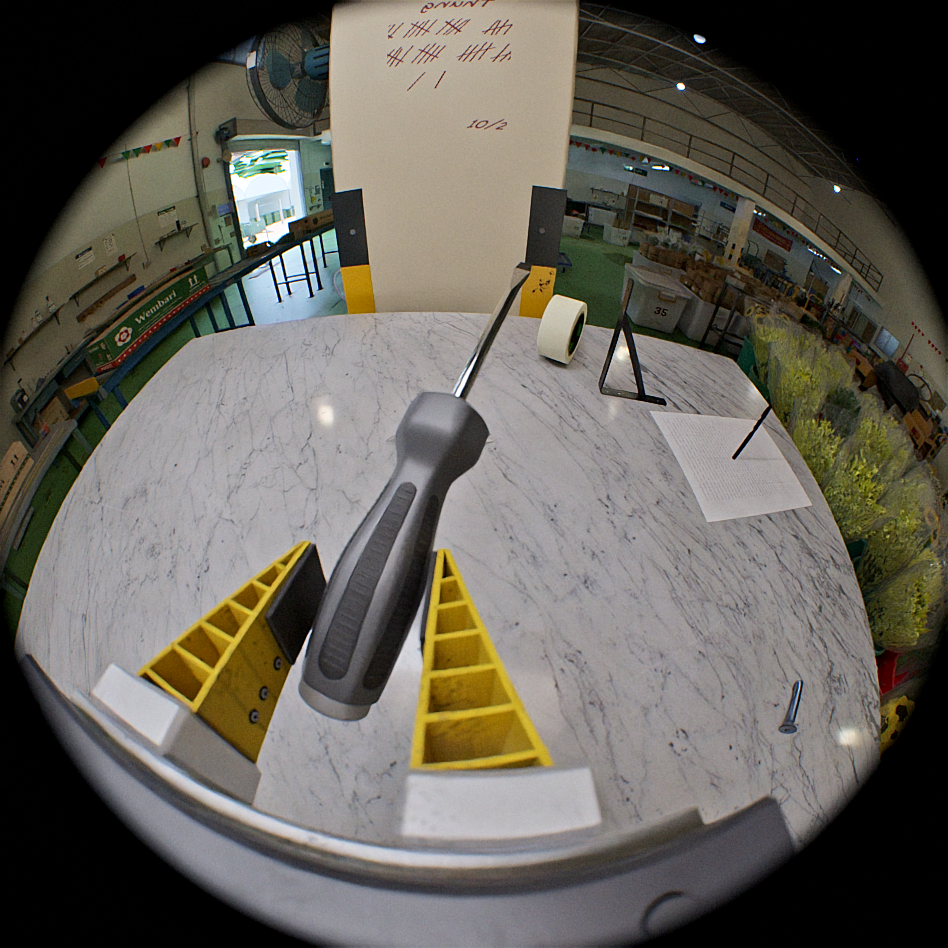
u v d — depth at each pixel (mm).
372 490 360
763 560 306
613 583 298
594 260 4495
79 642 166
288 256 4974
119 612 218
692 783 161
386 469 380
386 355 543
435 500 95
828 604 252
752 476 396
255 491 351
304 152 4923
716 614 269
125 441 406
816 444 730
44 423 600
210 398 477
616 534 333
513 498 360
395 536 84
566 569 308
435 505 95
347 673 70
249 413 445
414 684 236
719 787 150
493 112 354
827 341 1693
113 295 1960
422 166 455
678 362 595
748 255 7944
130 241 1842
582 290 3259
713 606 275
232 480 360
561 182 474
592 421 448
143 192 1565
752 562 305
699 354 640
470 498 358
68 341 1429
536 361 542
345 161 426
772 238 7071
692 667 237
